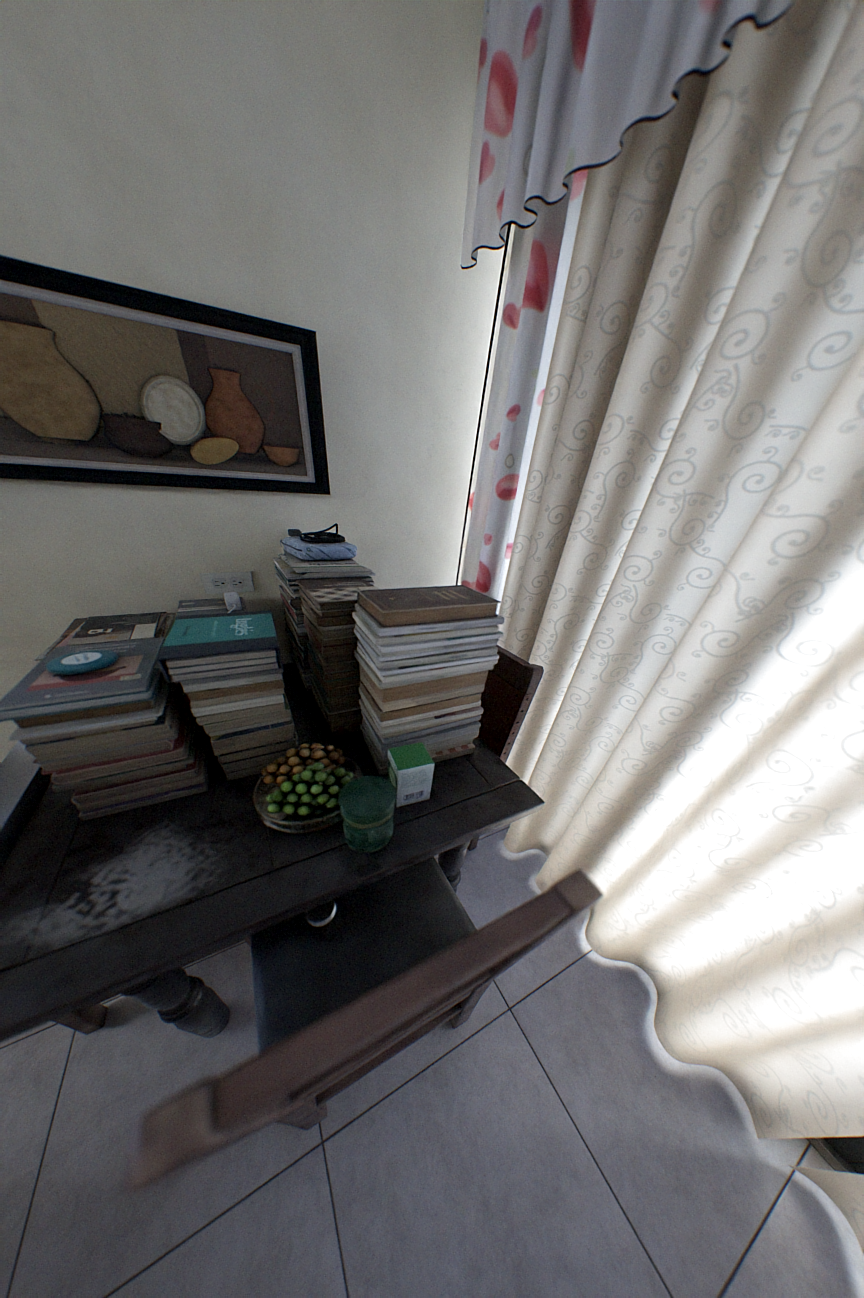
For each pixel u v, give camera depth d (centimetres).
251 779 66.7
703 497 55.4
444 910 68.6
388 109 60.6
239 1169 64.7
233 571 91.7
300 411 77.6
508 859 123.7
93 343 60.5
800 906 60.2
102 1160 64.7
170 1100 21.1
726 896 69.2
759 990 60.9
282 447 80.1
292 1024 52.8
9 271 52.7
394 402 85.6
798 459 42.8
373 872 51.7
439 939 63.9
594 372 61.8
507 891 113.6
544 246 66.9
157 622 78.7
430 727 67.5
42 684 48.8
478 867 120.4
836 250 40.2
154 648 61.1
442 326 81.2
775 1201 64.8
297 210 62.6
